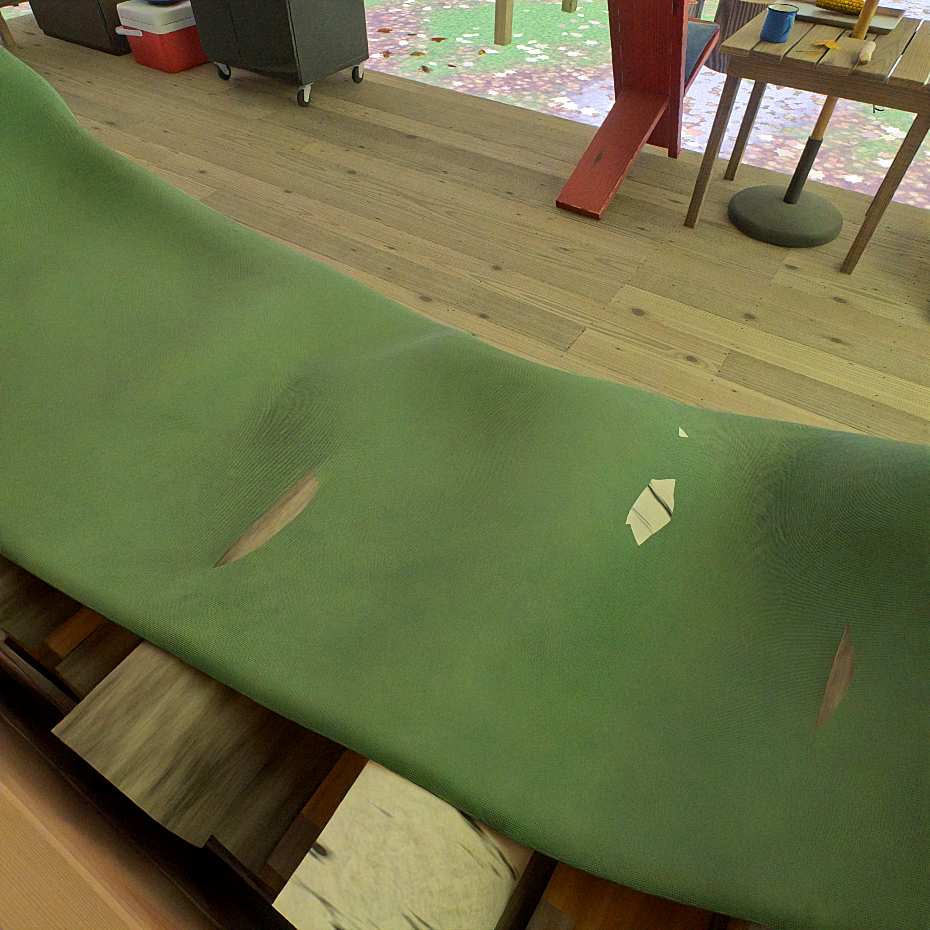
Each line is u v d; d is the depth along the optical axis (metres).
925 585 0.368
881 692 0.347
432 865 0.301
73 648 0.442
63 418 0.480
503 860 0.326
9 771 0.334
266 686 0.346
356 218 2.356
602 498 0.431
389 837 0.300
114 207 0.660
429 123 2.959
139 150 2.725
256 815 0.381
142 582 0.392
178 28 3.267
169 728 0.345
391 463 0.459
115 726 0.337
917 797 0.308
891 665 0.355
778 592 0.419
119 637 0.448
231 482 0.465
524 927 0.357
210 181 2.541
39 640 0.441
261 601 0.381
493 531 0.407
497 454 0.459
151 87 3.226
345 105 3.094
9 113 0.671
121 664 0.358
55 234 0.636
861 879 0.286
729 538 0.461
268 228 2.300
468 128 2.926
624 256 2.203
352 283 0.609
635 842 0.313
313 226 2.313
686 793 0.327
